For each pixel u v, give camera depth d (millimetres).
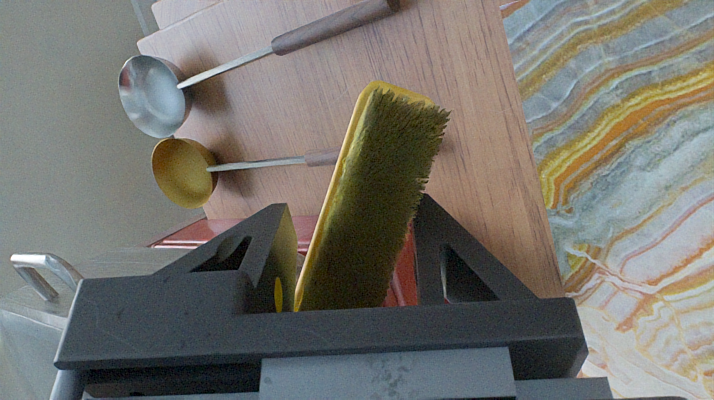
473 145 346
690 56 252
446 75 338
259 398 92
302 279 163
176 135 555
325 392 91
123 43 1671
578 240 325
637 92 272
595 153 298
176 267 121
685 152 270
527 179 332
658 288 306
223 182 536
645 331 322
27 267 364
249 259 121
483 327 93
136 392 110
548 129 309
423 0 327
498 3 300
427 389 90
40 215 1502
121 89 506
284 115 443
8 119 1453
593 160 300
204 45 470
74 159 1567
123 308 101
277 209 144
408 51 348
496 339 91
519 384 95
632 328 326
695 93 257
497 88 321
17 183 1464
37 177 1499
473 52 321
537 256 350
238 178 518
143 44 526
